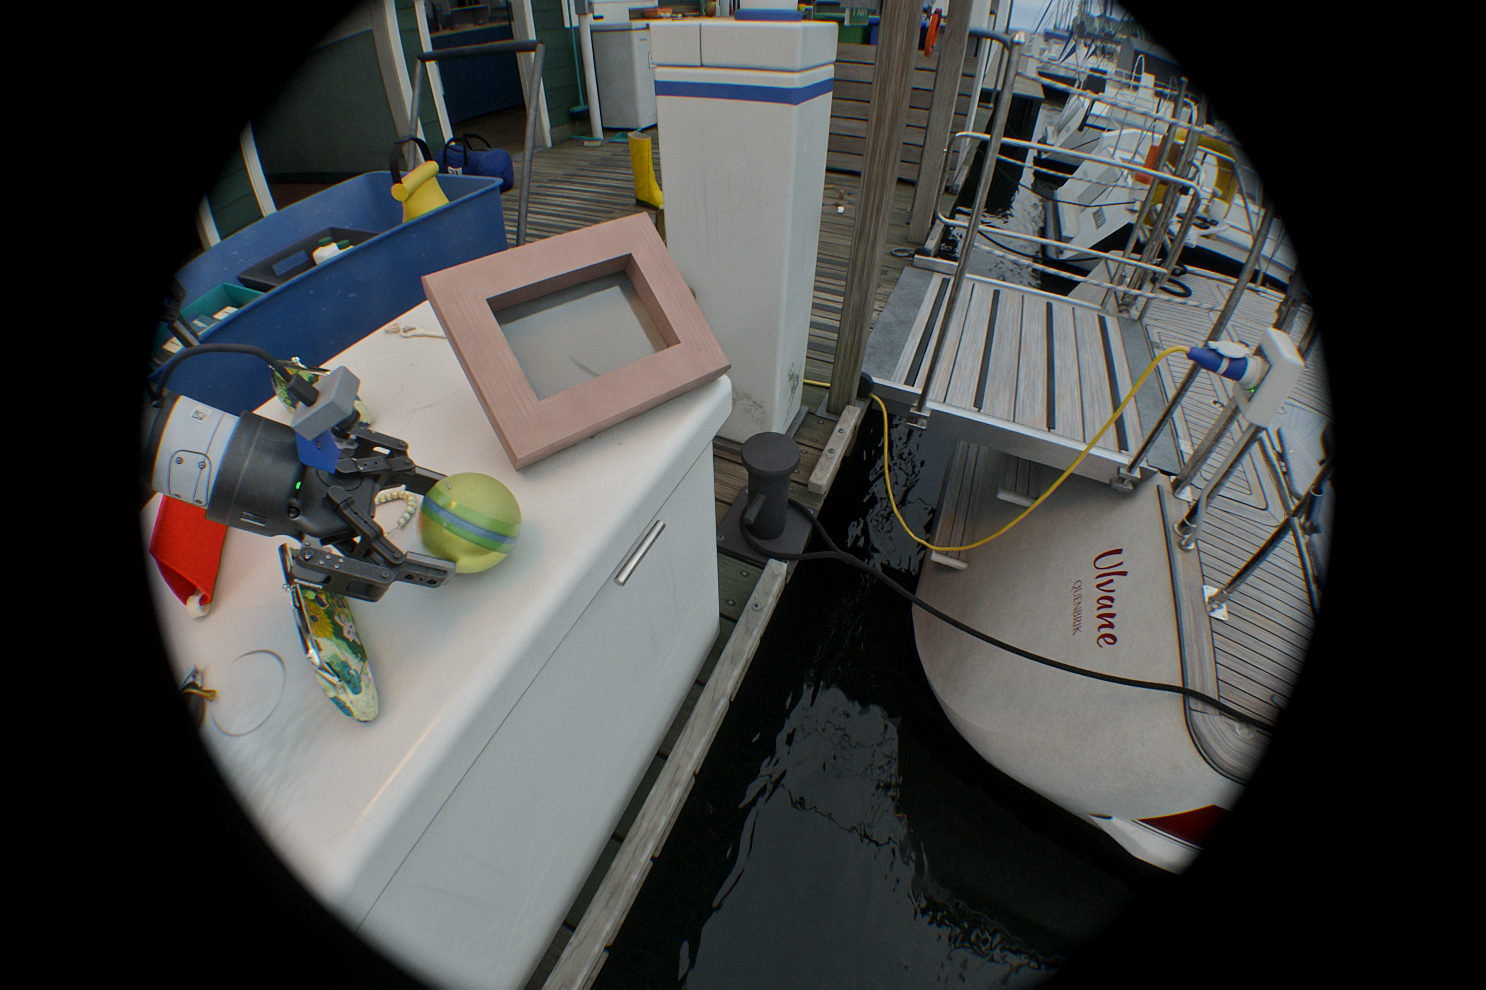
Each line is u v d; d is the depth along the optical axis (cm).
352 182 136.9
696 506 68.8
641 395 52.9
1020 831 161.1
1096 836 157.3
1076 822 161.5
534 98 126.5
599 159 364.6
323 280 92.2
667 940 141.4
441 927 39.5
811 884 152.8
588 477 49.7
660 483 52.0
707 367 56.7
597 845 72.2
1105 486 155.0
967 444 254.6
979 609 179.0
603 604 52.3
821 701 196.1
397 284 108.0
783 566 105.5
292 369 52.2
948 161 188.4
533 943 59.9
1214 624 101.7
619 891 66.2
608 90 411.4
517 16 333.7
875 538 252.0
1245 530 120.3
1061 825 161.3
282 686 34.0
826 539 117.4
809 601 227.2
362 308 102.3
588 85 380.6
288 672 34.8
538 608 40.0
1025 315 198.2
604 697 59.4
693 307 57.5
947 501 227.7
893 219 272.7
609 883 66.9
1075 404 157.3
